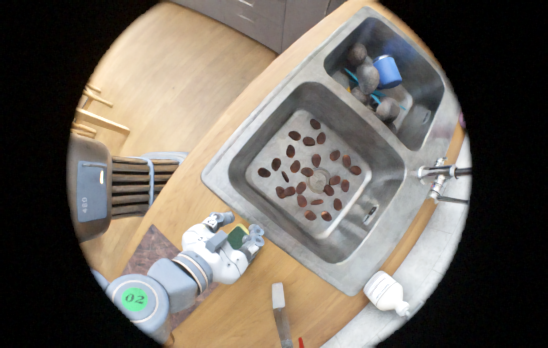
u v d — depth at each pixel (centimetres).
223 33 136.6
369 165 55.5
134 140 131.9
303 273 39.3
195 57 135.4
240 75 134.3
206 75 134.4
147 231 39.4
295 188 56.2
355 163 56.6
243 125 40.5
